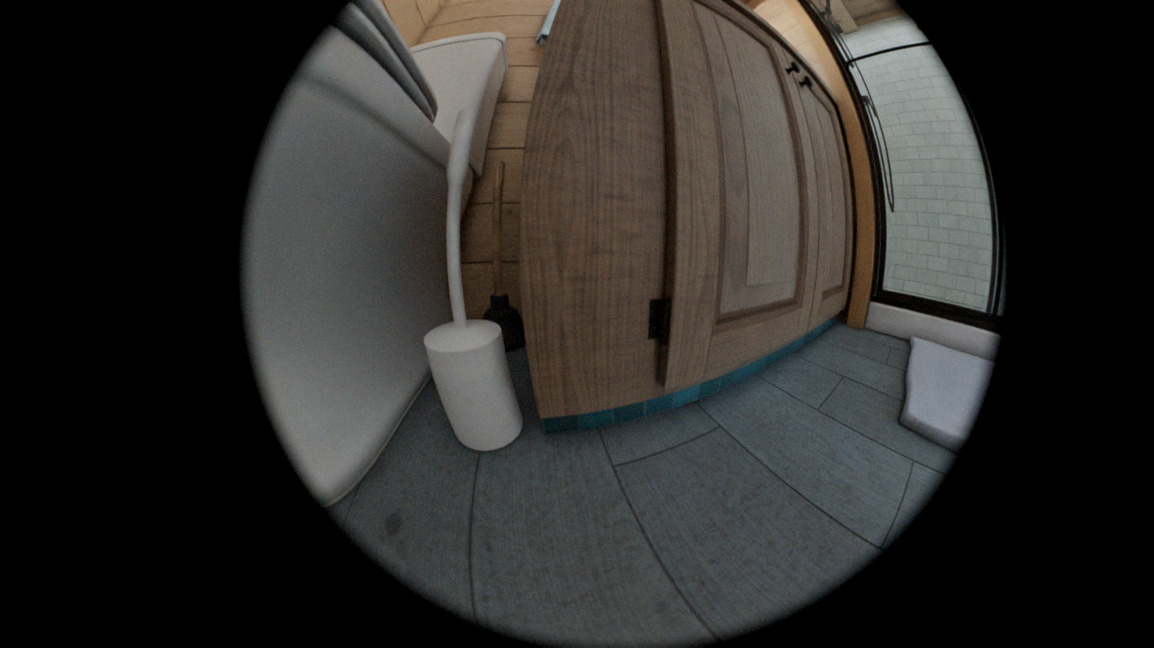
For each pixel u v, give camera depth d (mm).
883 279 369
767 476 130
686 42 175
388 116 94
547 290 183
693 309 216
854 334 403
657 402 261
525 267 175
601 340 206
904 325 272
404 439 126
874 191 367
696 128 193
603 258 197
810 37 319
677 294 206
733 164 225
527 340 182
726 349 245
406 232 219
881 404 140
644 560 66
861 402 171
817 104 317
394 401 154
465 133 160
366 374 123
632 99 185
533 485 137
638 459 187
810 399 230
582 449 198
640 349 223
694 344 223
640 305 216
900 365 190
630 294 211
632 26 168
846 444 119
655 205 208
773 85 241
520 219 168
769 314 276
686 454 188
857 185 407
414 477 86
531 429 218
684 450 194
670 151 196
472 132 168
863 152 352
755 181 233
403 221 202
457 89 289
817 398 226
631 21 166
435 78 256
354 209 102
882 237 367
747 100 219
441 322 374
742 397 279
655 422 247
